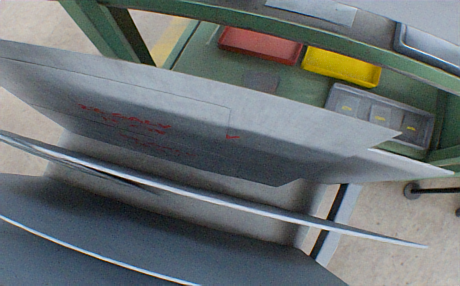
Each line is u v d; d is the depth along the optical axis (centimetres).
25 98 47.6
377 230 124.0
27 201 37.8
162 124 40.1
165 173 71.8
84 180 71.0
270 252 54.8
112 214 50.9
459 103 103.8
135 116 39.7
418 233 123.8
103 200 64.2
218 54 114.3
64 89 35.5
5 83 40.5
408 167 31.4
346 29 44.8
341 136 27.2
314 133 28.5
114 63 24.0
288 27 41.5
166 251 36.1
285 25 41.1
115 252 29.1
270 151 39.5
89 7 43.7
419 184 128.2
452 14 26.4
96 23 48.4
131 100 33.0
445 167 88.0
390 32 45.0
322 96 111.9
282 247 65.0
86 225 36.7
